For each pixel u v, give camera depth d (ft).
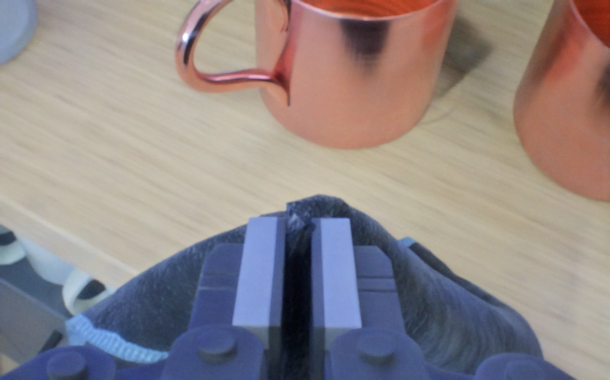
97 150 1.102
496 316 0.737
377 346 0.310
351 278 0.376
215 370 0.300
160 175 1.084
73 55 1.192
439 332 0.591
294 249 0.421
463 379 0.324
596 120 0.956
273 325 0.337
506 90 1.191
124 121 1.130
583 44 0.901
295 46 0.953
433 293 0.587
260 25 1.004
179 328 0.514
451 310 0.617
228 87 0.941
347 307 0.352
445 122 1.153
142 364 0.711
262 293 0.361
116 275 1.054
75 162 1.090
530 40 1.249
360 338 0.315
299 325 0.427
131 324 0.526
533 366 0.298
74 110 1.137
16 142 1.104
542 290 1.017
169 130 1.125
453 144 1.133
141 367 0.326
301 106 1.051
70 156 1.095
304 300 0.420
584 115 0.966
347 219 0.438
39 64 1.181
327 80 0.979
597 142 0.984
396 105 1.039
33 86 1.158
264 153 1.111
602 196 1.073
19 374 0.292
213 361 0.306
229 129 1.130
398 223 1.061
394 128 1.091
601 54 0.881
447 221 1.065
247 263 0.387
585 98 0.946
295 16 0.906
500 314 0.758
